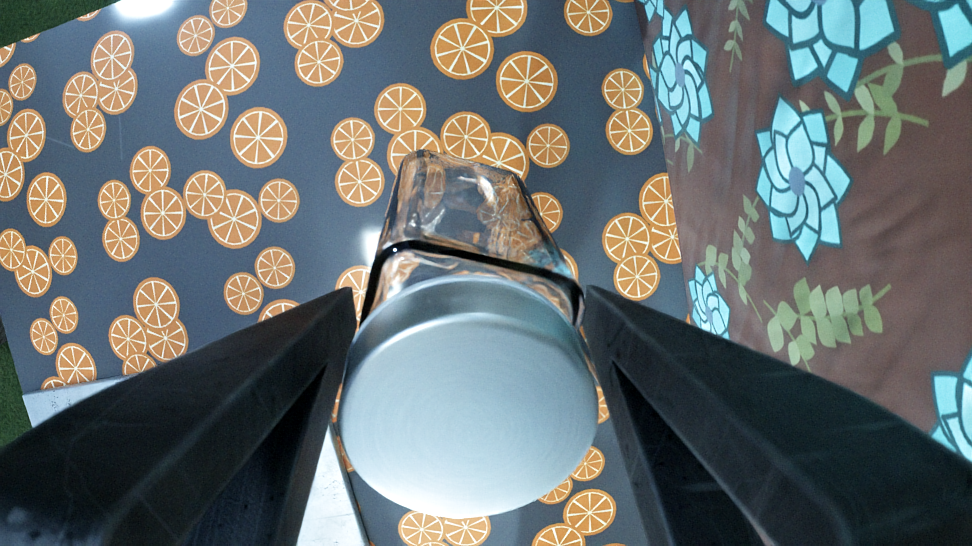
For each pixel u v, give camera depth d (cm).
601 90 49.7
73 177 47.2
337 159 48.9
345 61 47.9
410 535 53.7
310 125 48.4
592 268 51.6
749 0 30.0
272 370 7.2
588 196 50.7
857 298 26.2
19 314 48.3
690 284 50.8
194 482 5.2
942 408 20.5
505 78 49.0
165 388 6.1
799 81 27.4
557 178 50.4
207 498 5.4
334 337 9.9
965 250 18.2
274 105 47.9
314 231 49.5
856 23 21.6
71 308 48.7
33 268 47.9
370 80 48.3
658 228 51.5
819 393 6.1
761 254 36.1
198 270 49.2
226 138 48.0
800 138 28.7
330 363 9.7
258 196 48.8
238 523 7.4
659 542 7.9
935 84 18.0
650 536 8.2
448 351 8.2
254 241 49.3
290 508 7.8
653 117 50.3
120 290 48.9
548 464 9.4
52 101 46.1
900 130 20.7
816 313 30.5
